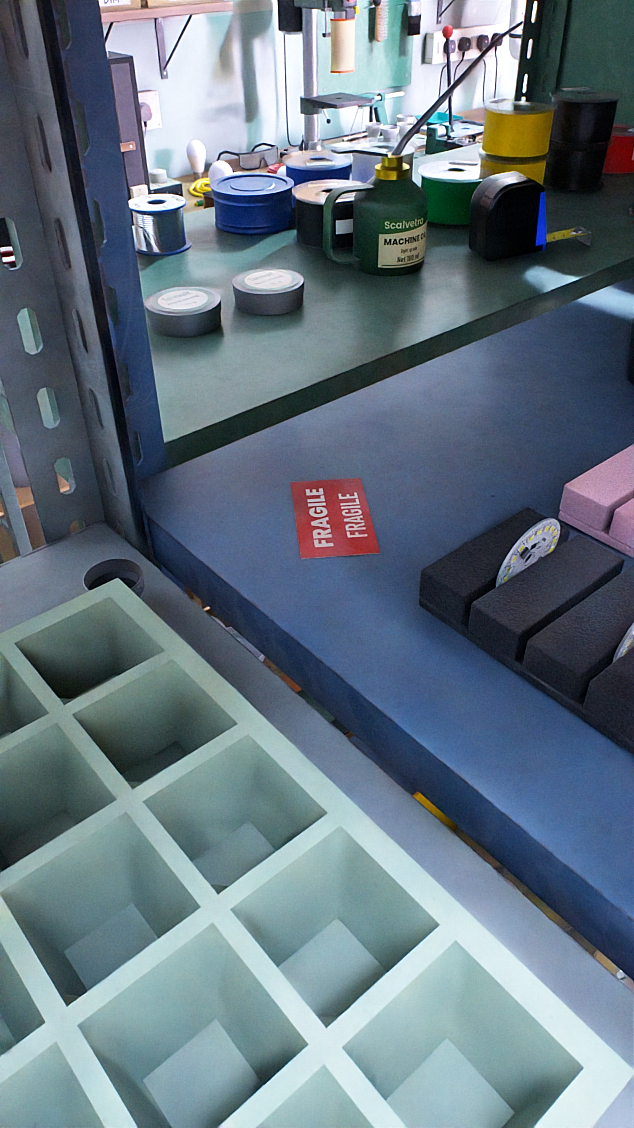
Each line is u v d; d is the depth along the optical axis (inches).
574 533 16.77
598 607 13.73
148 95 91.50
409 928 9.91
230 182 32.67
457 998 9.50
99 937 10.82
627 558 16.12
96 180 14.69
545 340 24.08
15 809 11.84
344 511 17.44
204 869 11.56
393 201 26.86
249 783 11.85
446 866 11.69
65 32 14.02
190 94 96.30
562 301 27.92
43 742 11.83
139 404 17.57
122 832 10.72
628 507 15.96
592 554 14.84
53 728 11.80
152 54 91.32
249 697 14.21
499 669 13.85
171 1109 9.27
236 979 9.40
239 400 21.41
